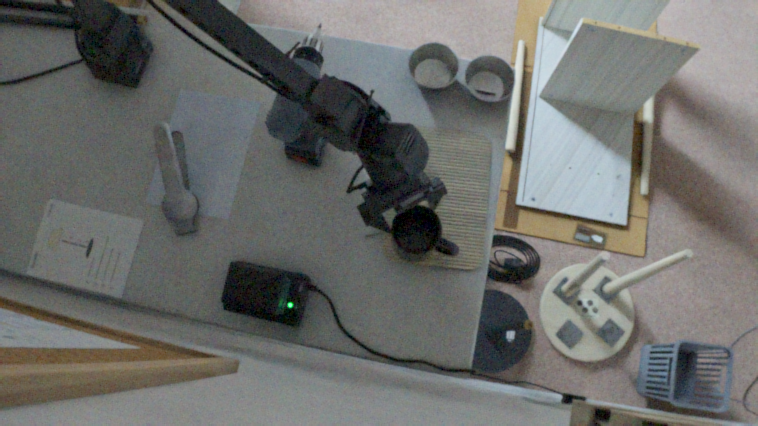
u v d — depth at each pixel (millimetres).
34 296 953
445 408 637
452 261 949
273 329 930
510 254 1647
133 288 952
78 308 955
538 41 1833
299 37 1069
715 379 1559
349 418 401
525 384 1577
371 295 940
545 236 1681
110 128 1032
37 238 978
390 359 908
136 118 1035
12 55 1083
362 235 967
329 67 1051
